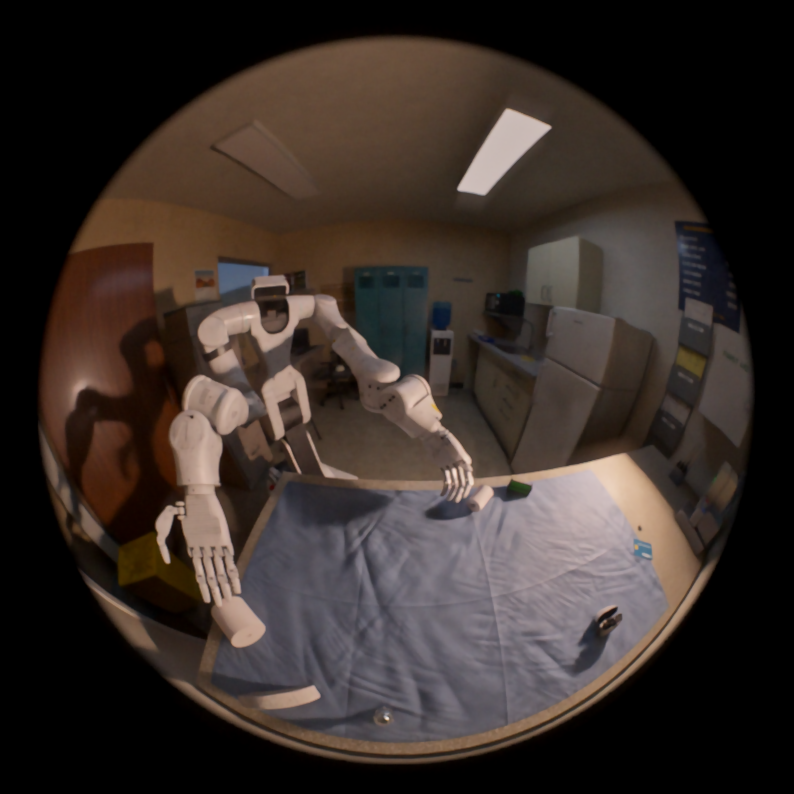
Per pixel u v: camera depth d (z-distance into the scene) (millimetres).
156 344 752
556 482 445
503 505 411
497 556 302
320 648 153
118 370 455
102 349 308
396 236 2359
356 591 257
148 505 587
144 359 664
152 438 738
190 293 1114
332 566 296
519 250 2093
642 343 593
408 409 381
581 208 838
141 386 655
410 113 411
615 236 643
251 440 1494
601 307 1040
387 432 2286
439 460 422
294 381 784
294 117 315
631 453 469
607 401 768
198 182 472
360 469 1775
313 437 2174
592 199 663
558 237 1303
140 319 572
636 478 363
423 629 196
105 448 334
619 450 921
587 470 458
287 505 411
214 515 201
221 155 359
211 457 234
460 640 170
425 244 2401
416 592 258
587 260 907
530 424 1418
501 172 835
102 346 304
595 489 387
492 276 2547
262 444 1652
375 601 243
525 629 158
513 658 116
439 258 2487
